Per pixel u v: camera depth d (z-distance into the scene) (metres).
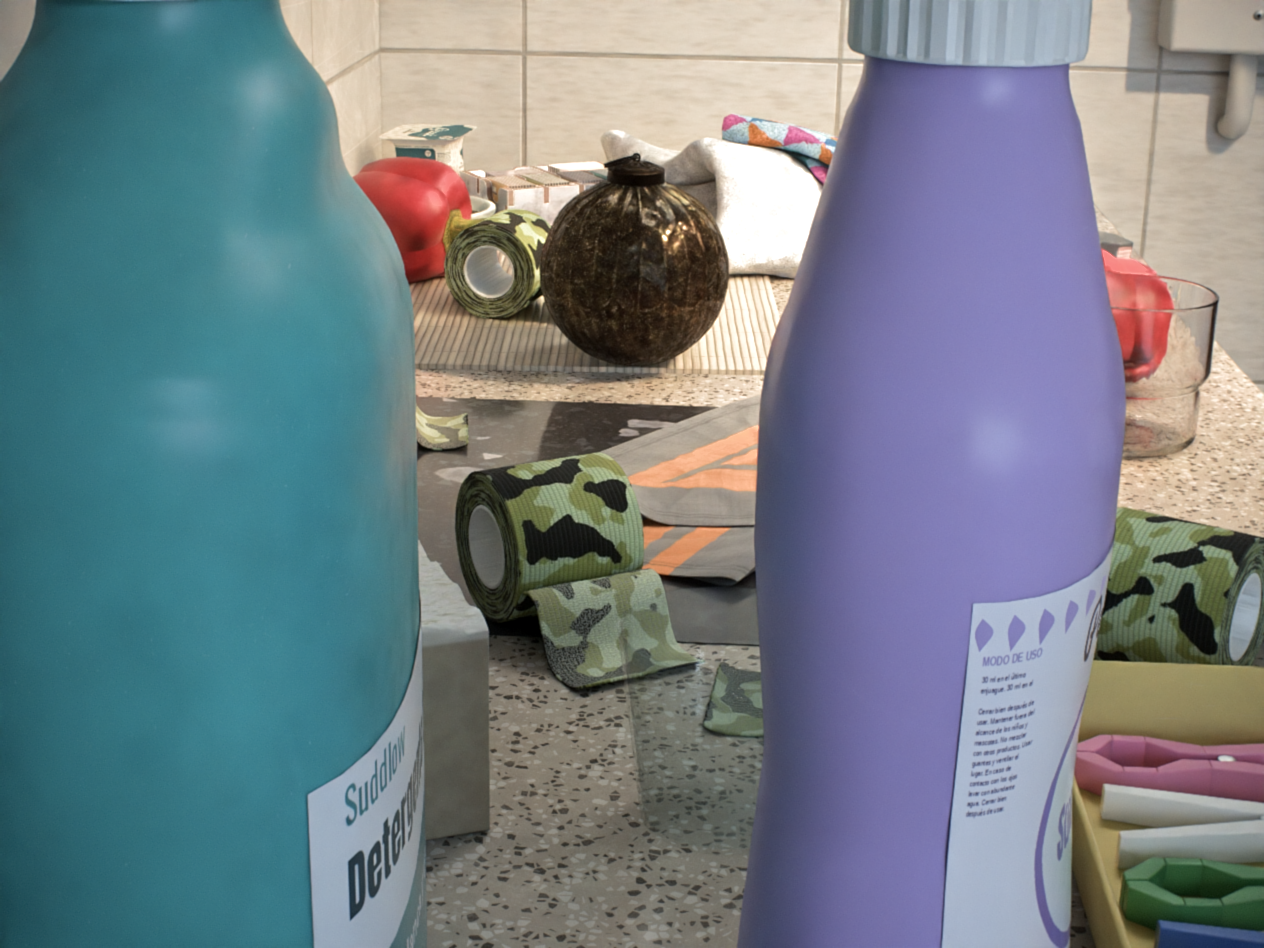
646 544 0.787
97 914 0.365
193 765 0.358
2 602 0.347
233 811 0.363
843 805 0.364
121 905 0.365
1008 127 0.348
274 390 0.348
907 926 0.366
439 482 0.862
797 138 1.297
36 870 0.364
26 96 0.375
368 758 0.390
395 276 0.412
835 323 0.346
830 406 0.342
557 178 1.406
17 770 0.358
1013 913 0.370
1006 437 0.333
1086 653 0.366
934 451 0.333
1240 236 1.567
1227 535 0.654
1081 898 0.529
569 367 1.039
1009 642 0.345
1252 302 1.583
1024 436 0.334
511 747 0.620
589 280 0.992
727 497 0.830
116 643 0.348
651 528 0.805
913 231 0.344
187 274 0.348
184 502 0.342
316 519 0.360
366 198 0.427
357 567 0.376
